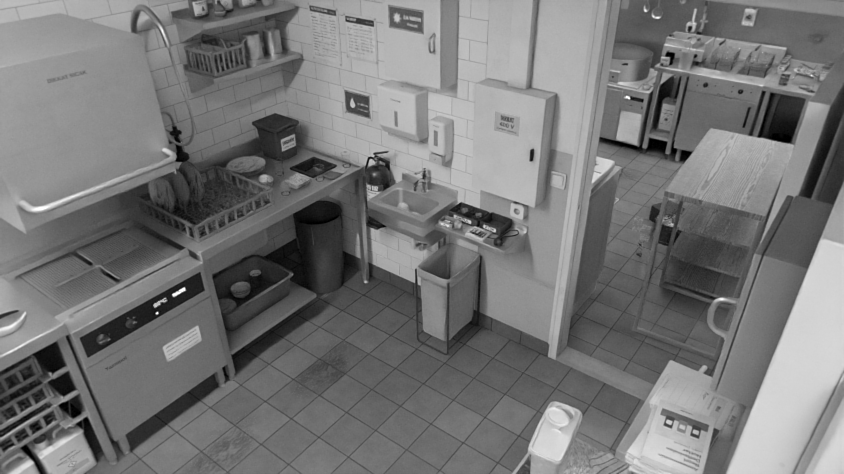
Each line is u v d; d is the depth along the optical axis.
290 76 3.933
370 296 4.156
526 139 2.950
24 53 2.240
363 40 3.428
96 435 2.929
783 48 5.525
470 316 3.780
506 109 2.943
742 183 3.400
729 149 3.777
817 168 1.937
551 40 2.774
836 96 1.471
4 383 2.535
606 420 3.266
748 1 2.255
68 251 3.078
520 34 2.798
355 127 3.783
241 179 3.691
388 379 3.513
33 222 2.350
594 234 3.791
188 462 3.045
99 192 2.520
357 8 3.359
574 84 2.802
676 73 5.534
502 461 3.049
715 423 1.618
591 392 3.431
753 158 3.669
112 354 2.794
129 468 3.017
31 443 2.848
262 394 3.418
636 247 4.661
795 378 0.849
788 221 1.116
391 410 3.322
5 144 2.188
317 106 3.906
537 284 3.467
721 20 5.807
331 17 3.494
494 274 3.633
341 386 3.468
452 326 3.632
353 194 4.079
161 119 2.635
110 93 2.426
